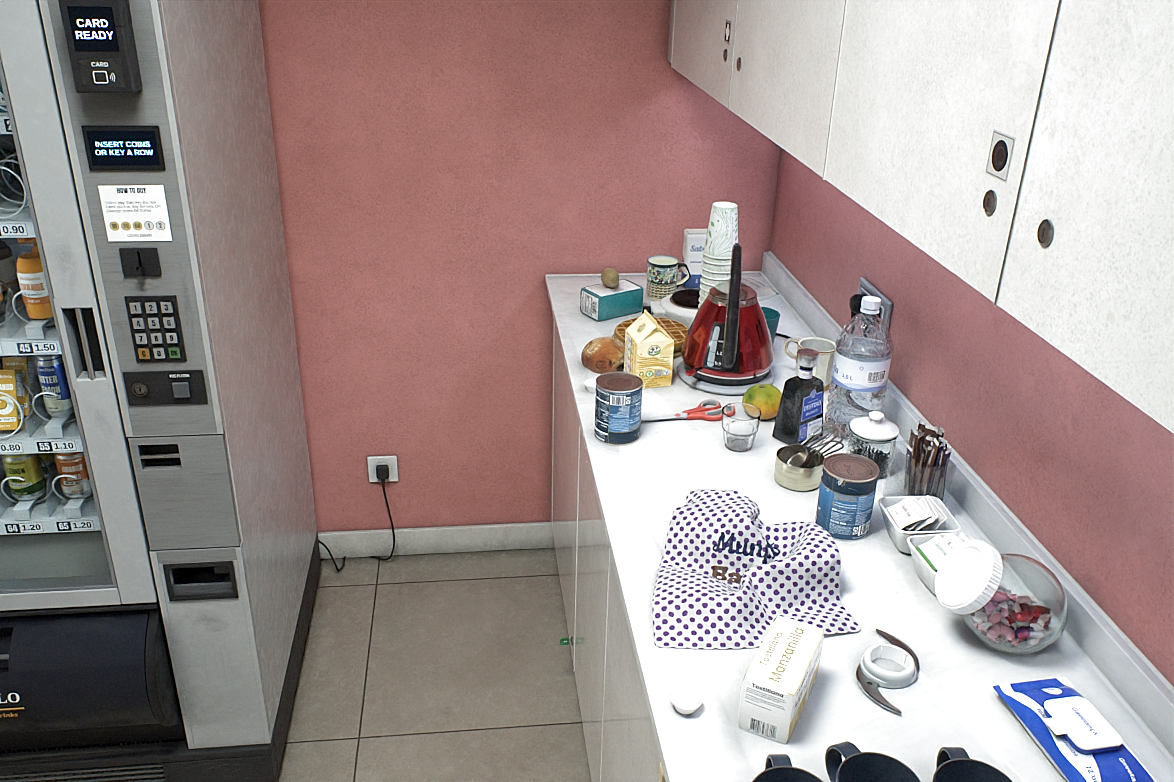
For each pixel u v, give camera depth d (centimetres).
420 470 292.0
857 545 157.7
